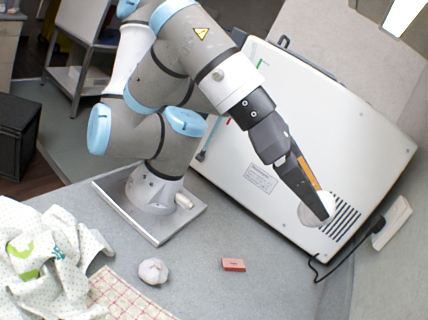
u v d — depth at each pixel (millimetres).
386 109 948
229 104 271
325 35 1009
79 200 499
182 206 555
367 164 534
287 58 575
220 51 259
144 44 430
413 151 472
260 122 269
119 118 417
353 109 528
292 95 589
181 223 564
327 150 575
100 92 2616
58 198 473
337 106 544
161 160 511
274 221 673
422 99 698
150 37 437
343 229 587
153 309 371
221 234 614
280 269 588
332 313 425
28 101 1524
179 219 572
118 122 415
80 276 314
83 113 2580
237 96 265
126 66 423
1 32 1510
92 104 2833
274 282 542
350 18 932
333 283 541
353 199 564
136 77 321
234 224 668
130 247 467
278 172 260
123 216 517
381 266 412
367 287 406
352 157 549
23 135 1321
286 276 573
